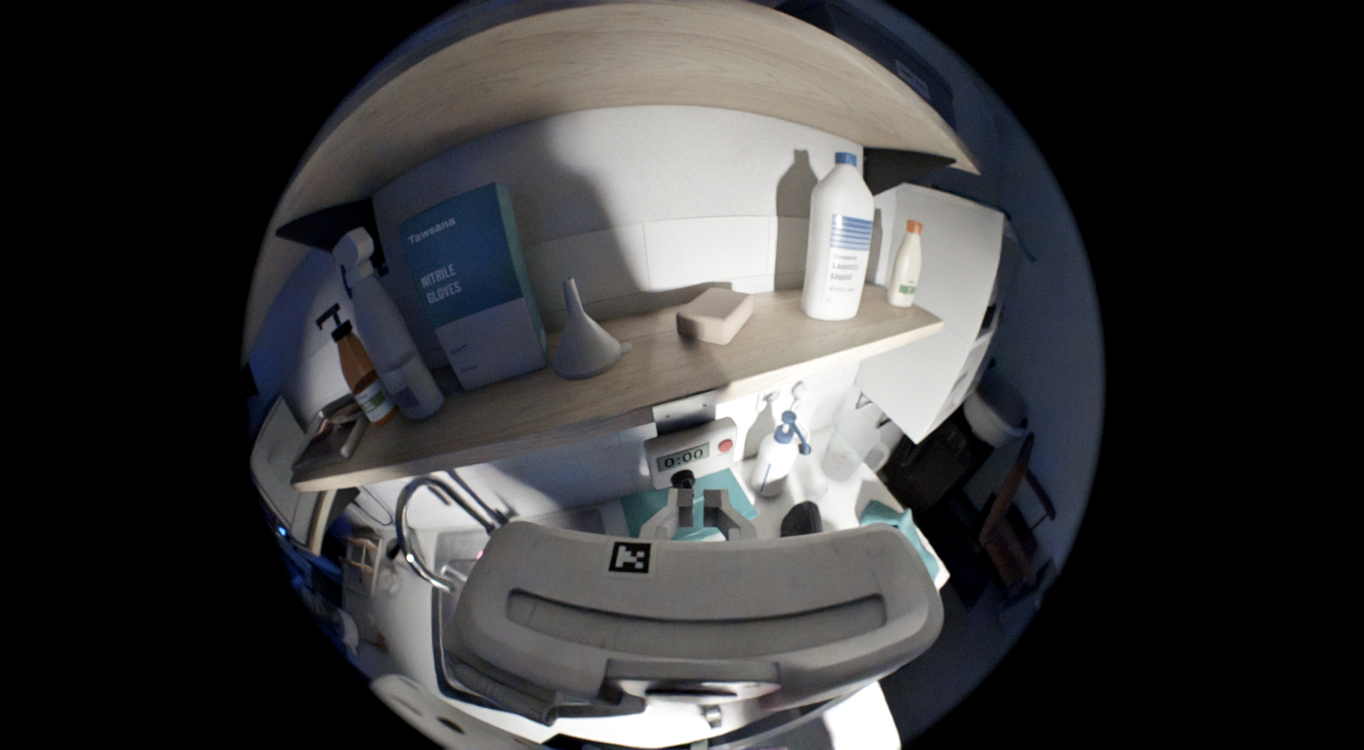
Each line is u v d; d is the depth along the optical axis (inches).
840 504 22.52
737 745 6.38
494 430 8.73
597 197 11.58
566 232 12.14
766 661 2.02
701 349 11.96
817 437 29.75
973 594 22.33
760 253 15.68
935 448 40.58
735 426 9.98
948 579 29.79
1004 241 10.66
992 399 32.33
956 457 34.97
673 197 12.64
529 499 22.50
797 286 17.92
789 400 24.95
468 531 21.69
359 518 16.77
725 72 5.69
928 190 12.13
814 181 13.69
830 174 9.56
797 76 5.12
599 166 10.64
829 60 3.39
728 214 13.96
